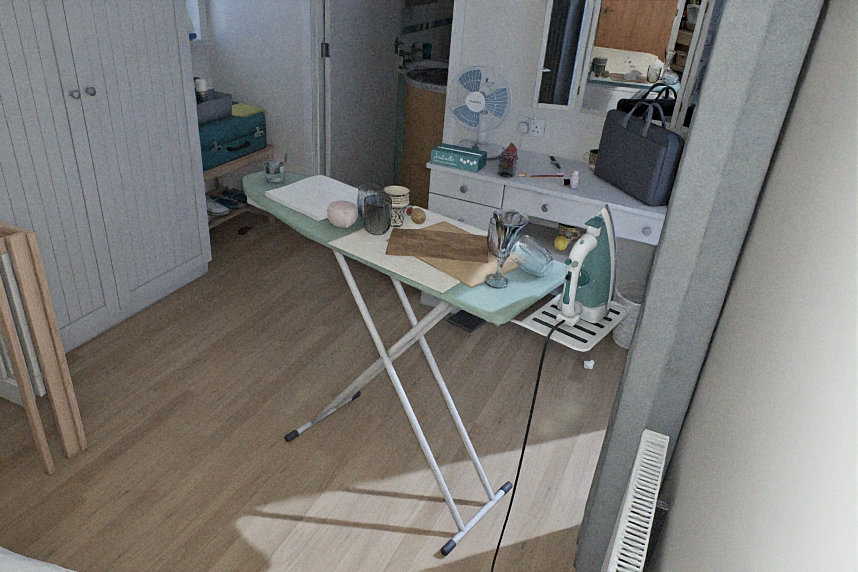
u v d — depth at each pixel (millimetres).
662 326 1382
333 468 2285
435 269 1713
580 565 1784
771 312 782
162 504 2095
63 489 2119
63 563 1885
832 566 352
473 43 3124
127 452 2281
